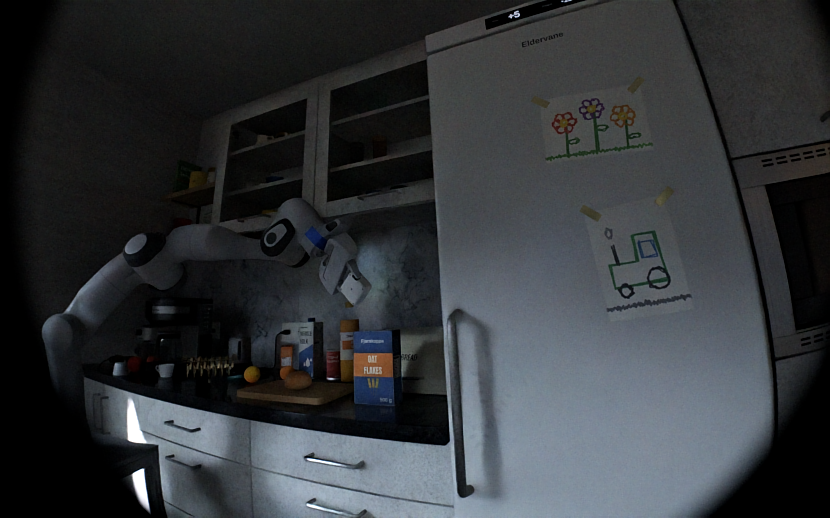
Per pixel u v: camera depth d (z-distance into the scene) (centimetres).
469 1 166.7
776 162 68.0
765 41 73.9
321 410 96.5
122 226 189.7
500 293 75.2
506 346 72.1
